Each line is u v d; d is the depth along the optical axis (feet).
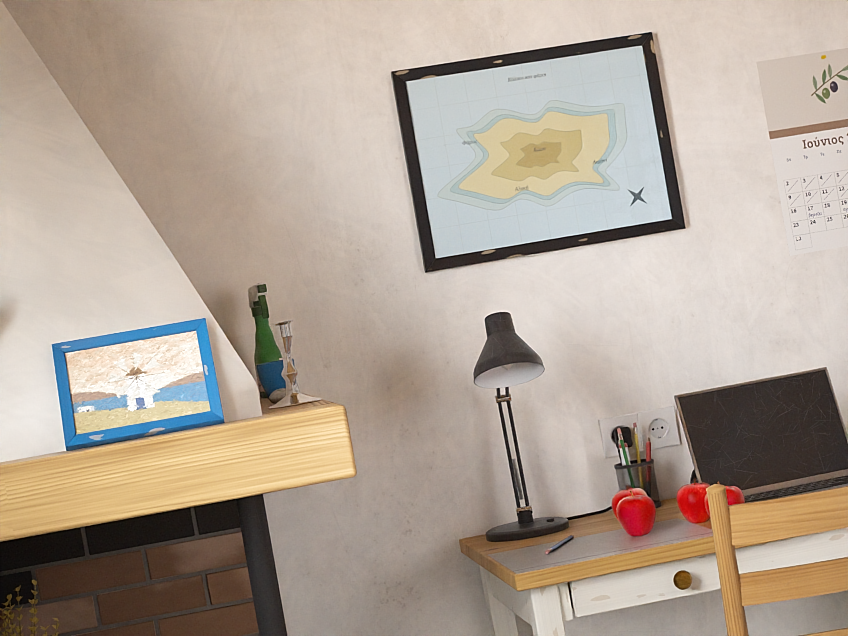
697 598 12.508
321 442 8.824
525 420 12.370
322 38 12.235
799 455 11.705
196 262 12.091
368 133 12.264
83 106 12.011
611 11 12.510
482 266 12.351
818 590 9.246
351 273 12.229
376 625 12.204
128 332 9.192
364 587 12.198
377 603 12.208
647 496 10.928
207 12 12.134
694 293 12.549
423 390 12.279
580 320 12.436
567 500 12.398
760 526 9.229
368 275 12.245
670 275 12.528
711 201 12.578
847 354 12.689
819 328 12.665
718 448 11.643
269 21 12.189
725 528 9.240
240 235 12.134
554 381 12.403
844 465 11.726
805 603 12.612
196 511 11.888
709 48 12.599
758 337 12.604
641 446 12.442
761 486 11.598
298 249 12.184
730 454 11.640
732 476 11.592
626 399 12.468
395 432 12.248
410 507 12.251
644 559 10.373
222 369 9.199
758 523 9.230
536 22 12.436
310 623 12.144
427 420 12.279
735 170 12.606
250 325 12.131
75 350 9.137
